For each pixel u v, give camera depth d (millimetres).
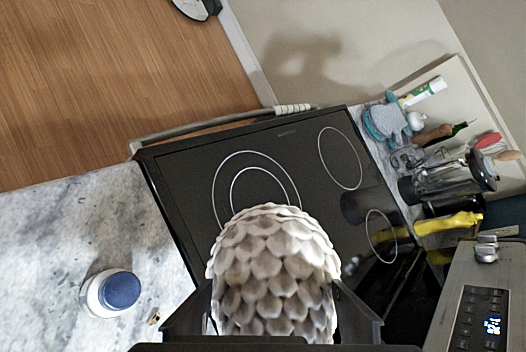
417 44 1439
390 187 983
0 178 1057
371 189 880
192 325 136
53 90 1284
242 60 2200
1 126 1116
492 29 1141
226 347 94
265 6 1955
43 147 1179
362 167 894
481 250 715
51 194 361
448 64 1249
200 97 1825
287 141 699
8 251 318
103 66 1479
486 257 700
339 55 1713
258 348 93
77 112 1315
